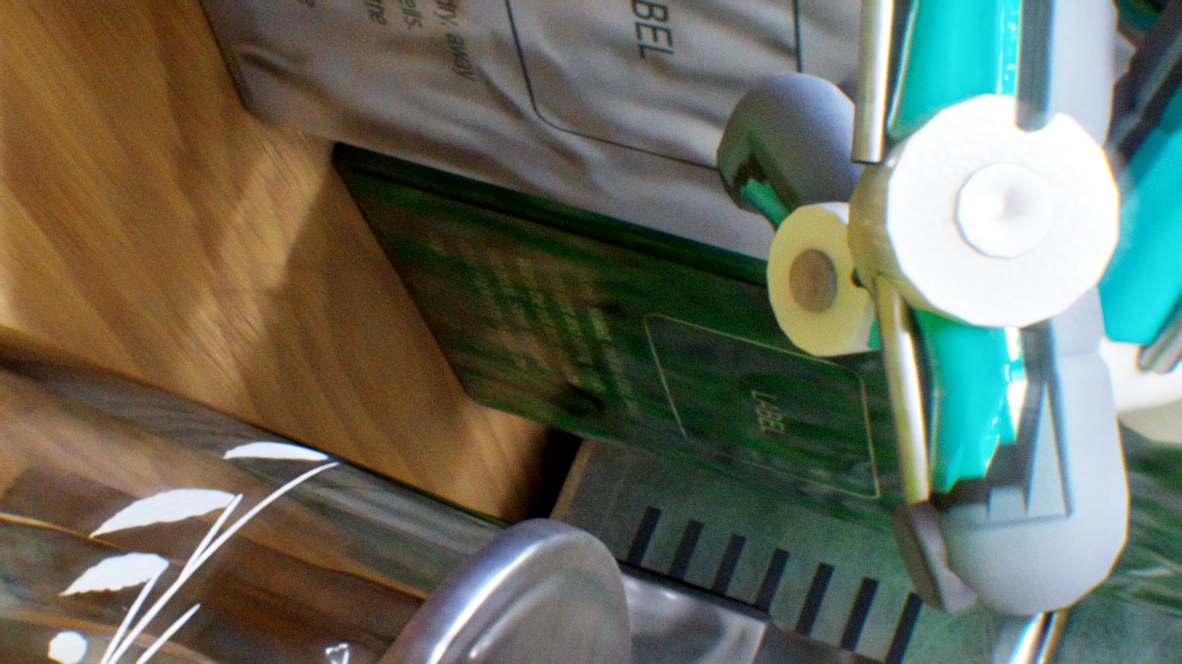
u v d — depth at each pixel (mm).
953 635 539
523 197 414
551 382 494
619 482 577
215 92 378
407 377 499
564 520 575
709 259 400
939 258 102
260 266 413
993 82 102
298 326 437
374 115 368
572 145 348
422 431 517
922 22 104
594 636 202
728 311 412
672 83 319
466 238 434
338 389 464
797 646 310
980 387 103
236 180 395
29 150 330
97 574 175
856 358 408
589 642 200
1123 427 391
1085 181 102
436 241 442
